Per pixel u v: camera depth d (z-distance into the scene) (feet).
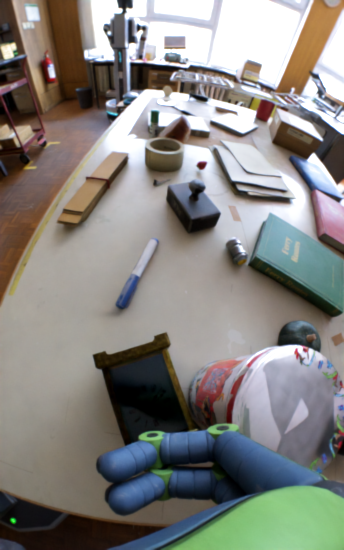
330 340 0.951
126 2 2.552
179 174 1.342
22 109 6.784
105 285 0.920
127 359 0.589
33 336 0.781
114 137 1.520
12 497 1.413
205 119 1.964
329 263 1.056
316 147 1.747
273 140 1.915
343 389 0.353
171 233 1.091
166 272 0.986
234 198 1.303
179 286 0.964
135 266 0.932
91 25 4.338
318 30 3.482
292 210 1.366
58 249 0.969
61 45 5.116
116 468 0.193
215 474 0.220
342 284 1.005
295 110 2.508
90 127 6.243
